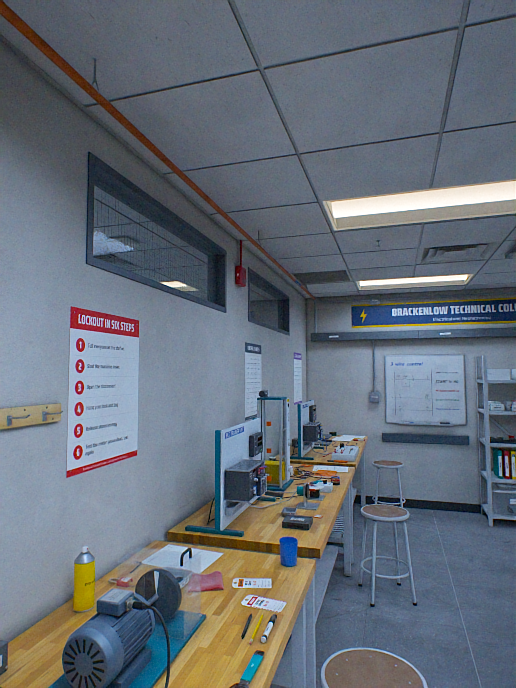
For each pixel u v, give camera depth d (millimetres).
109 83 1566
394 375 5641
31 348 1452
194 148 2020
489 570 3753
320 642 2757
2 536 1329
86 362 1707
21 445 1404
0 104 1357
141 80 1550
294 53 1422
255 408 3763
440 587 3459
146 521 2093
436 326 5550
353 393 5795
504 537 4504
